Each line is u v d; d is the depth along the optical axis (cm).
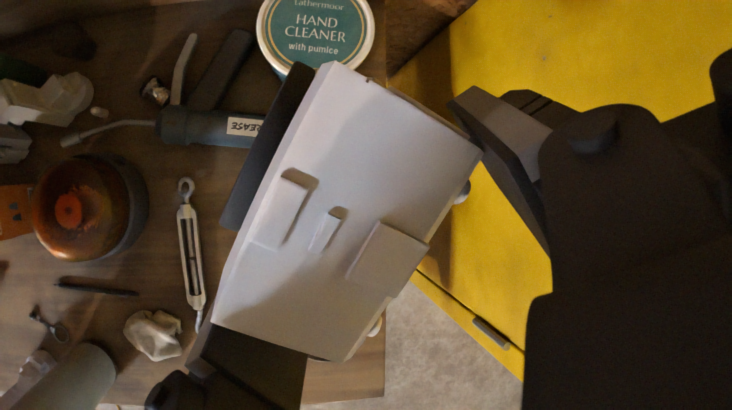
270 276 5.3
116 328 45.3
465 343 156.2
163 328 43.2
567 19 28.2
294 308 5.6
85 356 39.9
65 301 43.2
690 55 16.6
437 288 67.2
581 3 25.8
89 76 38.7
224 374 5.7
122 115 40.8
